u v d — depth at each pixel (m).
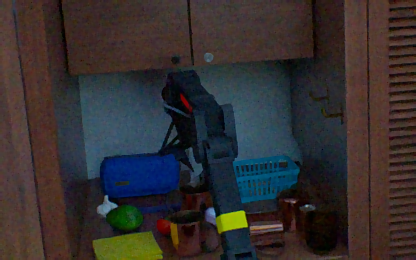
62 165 2.098
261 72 2.909
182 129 2.185
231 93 2.890
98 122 2.800
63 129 2.190
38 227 1.004
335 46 2.173
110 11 2.361
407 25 2.008
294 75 2.827
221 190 1.905
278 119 2.949
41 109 1.890
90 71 2.402
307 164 2.721
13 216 0.823
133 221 2.379
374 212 2.132
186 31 2.392
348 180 2.105
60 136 2.107
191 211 2.287
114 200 2.636
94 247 2.294
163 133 2.860
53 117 1.900
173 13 2.375
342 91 2.136
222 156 1.936
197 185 2.479
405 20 2.015
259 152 2.951
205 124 1.918
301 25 2.412
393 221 2.142
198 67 2.859
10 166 0.832
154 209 2.542
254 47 2.419
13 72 0.910
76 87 2.672
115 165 2.595
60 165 1.940
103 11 2.359
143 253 2.244
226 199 1.902
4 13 0.883
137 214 2.387
